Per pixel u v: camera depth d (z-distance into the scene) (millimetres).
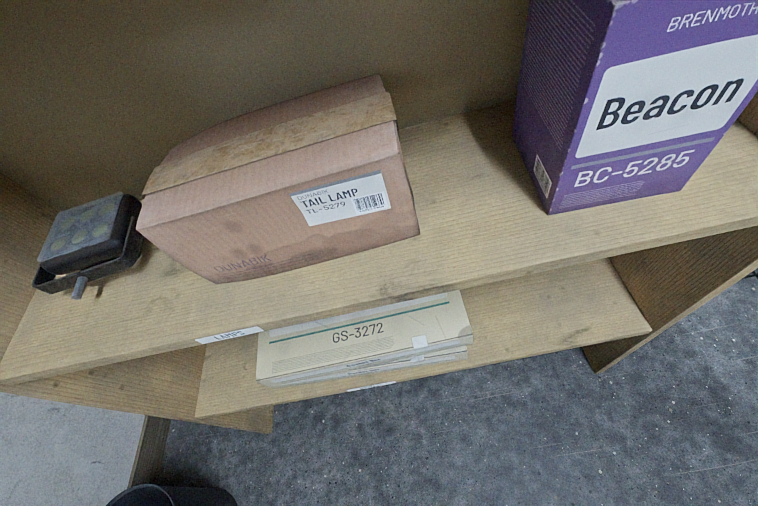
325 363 627
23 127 428
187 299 418
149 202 330
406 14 380
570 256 344
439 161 454
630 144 295
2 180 476
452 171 439
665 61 234
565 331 662
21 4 325
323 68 417
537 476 833
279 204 320
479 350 678
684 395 857
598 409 880
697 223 334
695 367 884
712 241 462
